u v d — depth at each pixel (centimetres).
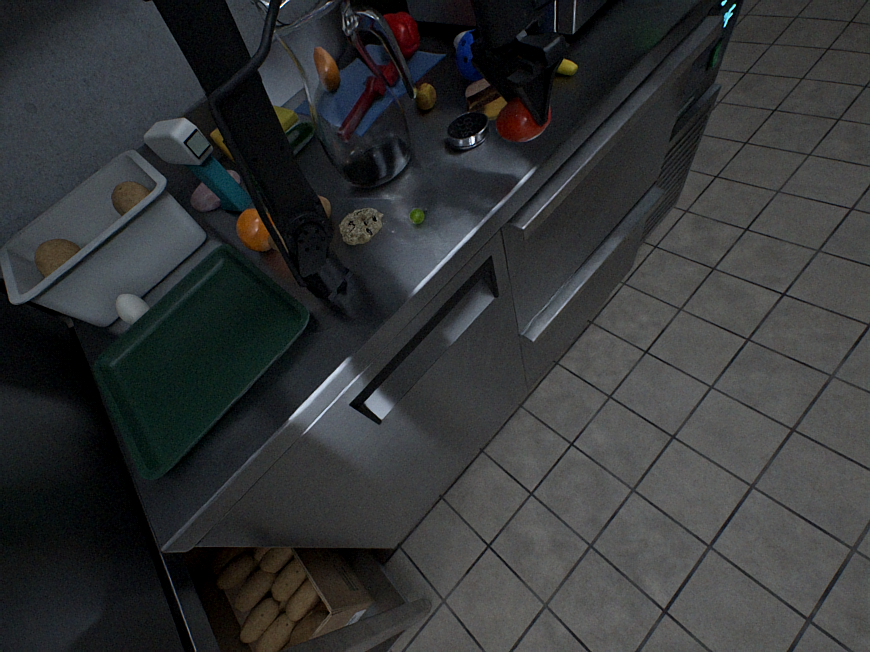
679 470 108.4
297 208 43.2
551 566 106.9
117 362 61.6
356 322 50.8
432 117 68.0
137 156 69.6
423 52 80.0
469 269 56.9
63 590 37.2
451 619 108.2
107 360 60.9
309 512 62.9
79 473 50.0
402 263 53.3
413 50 78.2
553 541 109.6
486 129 59.3
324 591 84.3
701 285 131.5
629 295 137.7
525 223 56.8
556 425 124.4
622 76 57.7
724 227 138.9
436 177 59.9
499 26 38.8
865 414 102.2
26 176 70.5
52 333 72.6
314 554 95.4
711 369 118.1
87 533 43.9
